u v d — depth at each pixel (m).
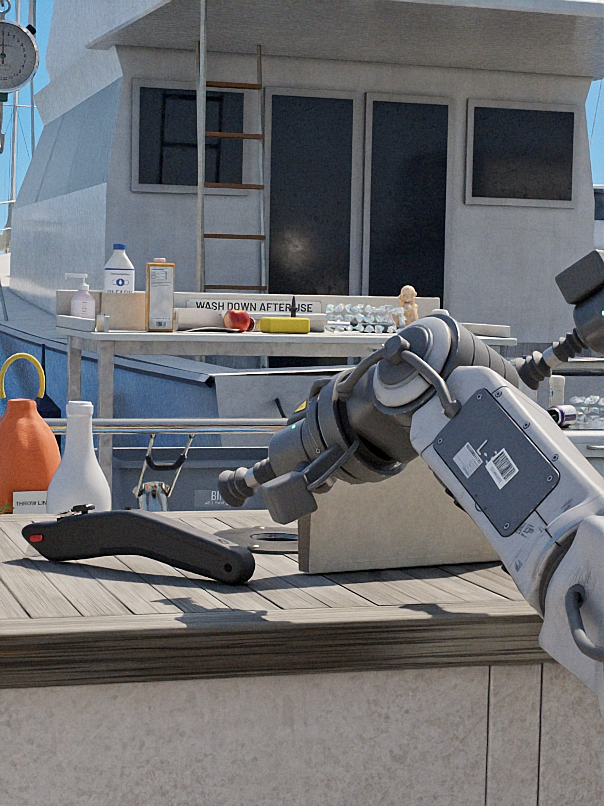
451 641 1.040
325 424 1.010
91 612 1.026
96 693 0.992
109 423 2.699
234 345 4.786
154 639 0.984
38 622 0.990
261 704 1.023
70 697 0.988
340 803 1.042
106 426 2.696
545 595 0.807
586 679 0.773
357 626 1.021
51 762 0.987
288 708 1.028
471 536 1.231
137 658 0.982
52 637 0.967
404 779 1.054
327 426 1.009
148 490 2.876
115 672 0.979
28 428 2.385
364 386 1.003
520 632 1.053
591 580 0.777
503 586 1.147
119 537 1.167
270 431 2.780
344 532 1.179
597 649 0.719
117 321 4.851
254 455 5.286
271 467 1.078
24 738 0.981
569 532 0.805
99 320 4.712
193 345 4.751
